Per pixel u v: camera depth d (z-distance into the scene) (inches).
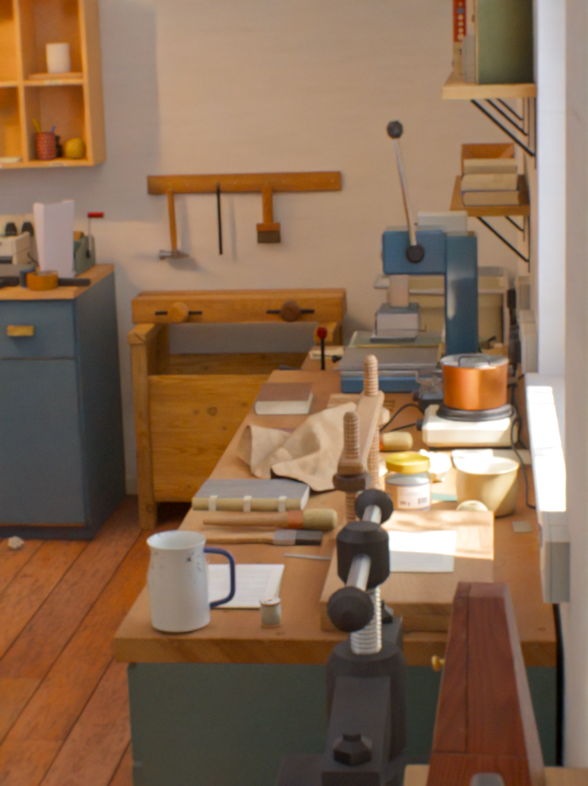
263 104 240.51
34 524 232.67
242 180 242.56
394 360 157.78
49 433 228.69
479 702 60.96
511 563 106.62
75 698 178.25
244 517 115.37
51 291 223.72
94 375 234.84
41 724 171.86
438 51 236.06
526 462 129.14
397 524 109.50
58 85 242.97
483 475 115.32
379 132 239.50
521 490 122.83
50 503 230.91
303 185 241.71
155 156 243.95
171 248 244.95
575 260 78.81
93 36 237.07
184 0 238.54
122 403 252.79
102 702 176.96
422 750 95.53
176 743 97.19
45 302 224.73
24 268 232.33
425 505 117.30
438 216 159.07
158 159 244.00
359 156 240.58
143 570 219.48
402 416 146.78
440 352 159.60
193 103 241.63
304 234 243.97
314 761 89.02
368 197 241.72
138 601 101.91
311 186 241.61
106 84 242.46
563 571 86.45
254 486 123.07
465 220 158.86
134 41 240.63
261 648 95.28
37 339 225.99
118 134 243.86
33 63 240.43
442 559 101.84
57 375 226.74
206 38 239.37
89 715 173.70
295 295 235.20
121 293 249.05
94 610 204.99
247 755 96.84
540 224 136.26
